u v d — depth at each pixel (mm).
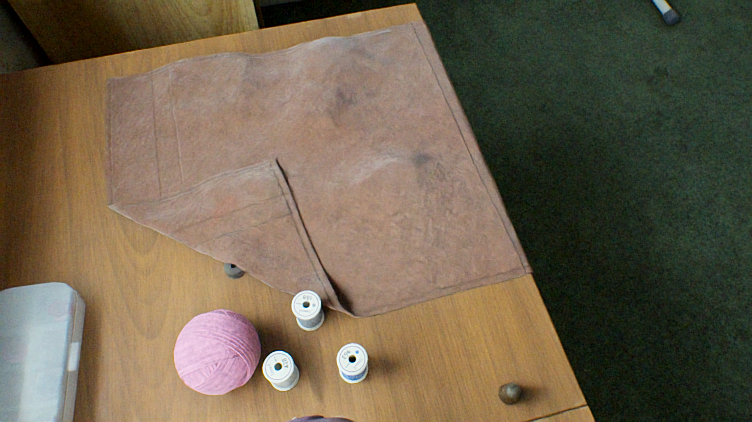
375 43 715
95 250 566
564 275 1357
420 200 588
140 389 499
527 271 559
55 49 931
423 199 590
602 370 1245
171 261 562
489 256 568
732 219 1443
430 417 492
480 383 507
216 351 452
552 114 1606
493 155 1531
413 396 500
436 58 702
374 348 521
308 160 623
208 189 591
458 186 607
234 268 547
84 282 549
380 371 511
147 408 492
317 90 654
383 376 509
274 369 471
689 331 1293
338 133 636
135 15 914
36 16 869
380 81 682
